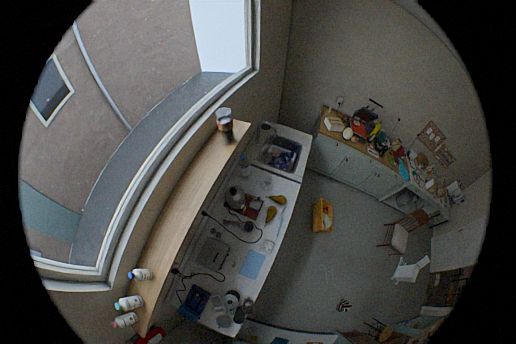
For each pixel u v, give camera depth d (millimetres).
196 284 794
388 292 1145
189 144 586
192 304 674
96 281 197
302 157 1314
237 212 1063
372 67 970
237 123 761
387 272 1347
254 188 1166
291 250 1714
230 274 849
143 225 433
